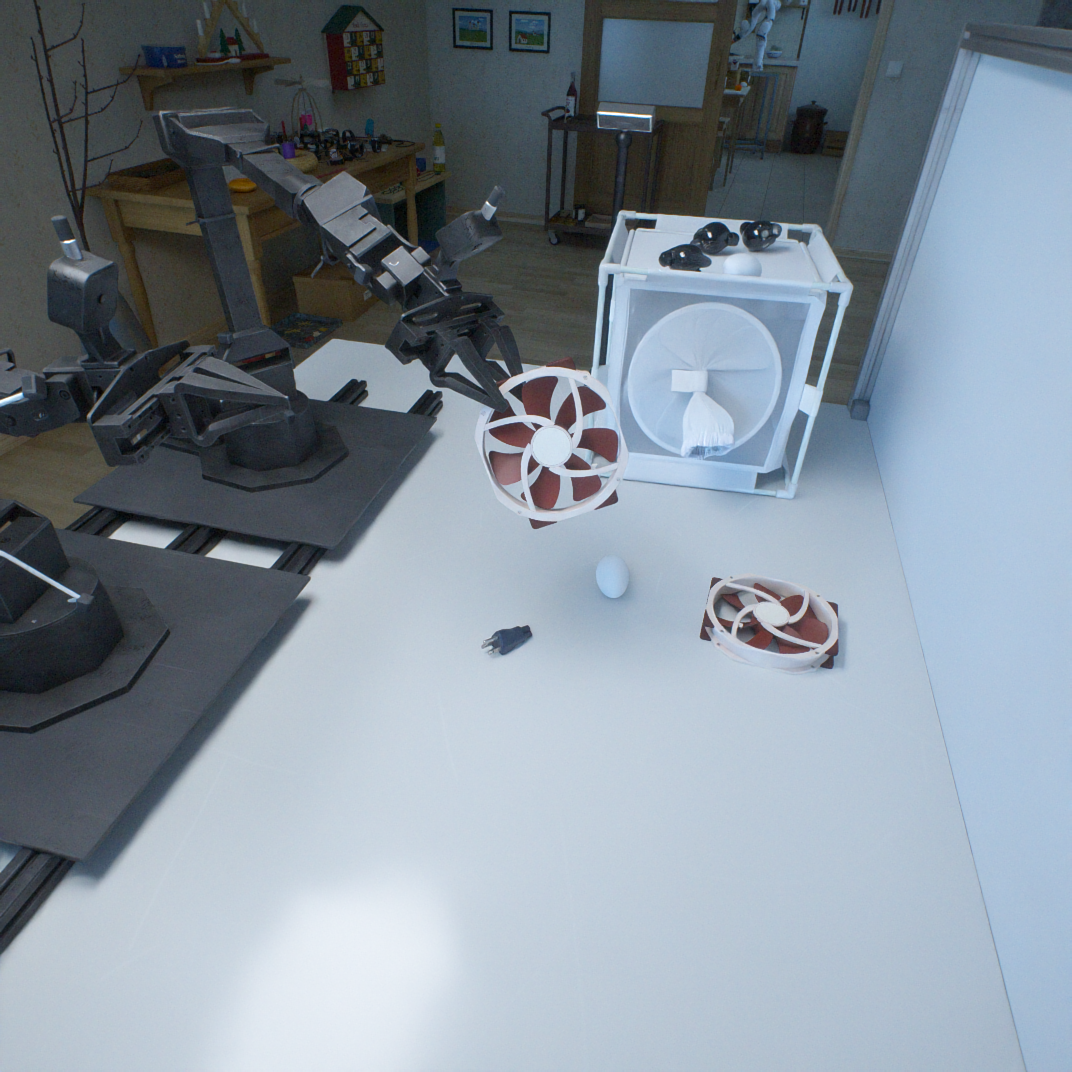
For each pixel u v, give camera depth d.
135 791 0.660
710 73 4.872
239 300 1.007
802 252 1.170
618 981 0.581
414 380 1.459
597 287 4.544
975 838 0.678
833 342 1.008
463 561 1.001
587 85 5.102
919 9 4.456
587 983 0.579
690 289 1.019
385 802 0.701
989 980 0.592
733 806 0.710
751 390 1.083
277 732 0.762
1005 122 0.926
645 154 5.247
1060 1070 0.504
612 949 0.600
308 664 0.840
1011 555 0.702
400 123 5.124
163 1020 0.550
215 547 1.007
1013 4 4.333
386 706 0.795
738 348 1.050
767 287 0.988
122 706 0.736
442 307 0.727
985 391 0.836
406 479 1.164
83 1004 0.557
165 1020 0.550
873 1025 0.563
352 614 0.909
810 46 8.504
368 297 4.075
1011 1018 0.571
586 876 0.649
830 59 8.519
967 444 0.862
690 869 0.658
